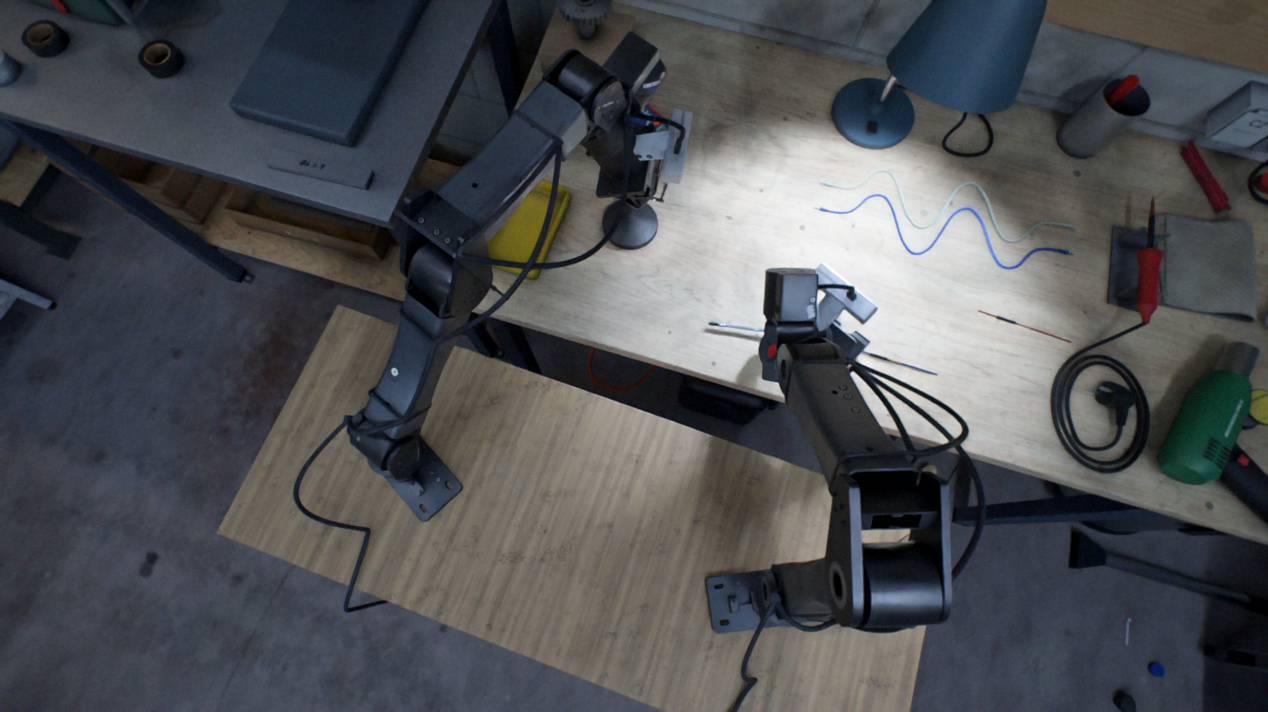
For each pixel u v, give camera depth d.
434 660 1.495
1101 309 0.940
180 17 1.001
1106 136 0.962
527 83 1.054
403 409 0.726
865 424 0.550
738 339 0.920
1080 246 0.971
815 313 0.701
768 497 0.881
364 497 0.876
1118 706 1.462
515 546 0.858
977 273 0.956
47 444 1.640
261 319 1.750
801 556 0.857
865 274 0.953
